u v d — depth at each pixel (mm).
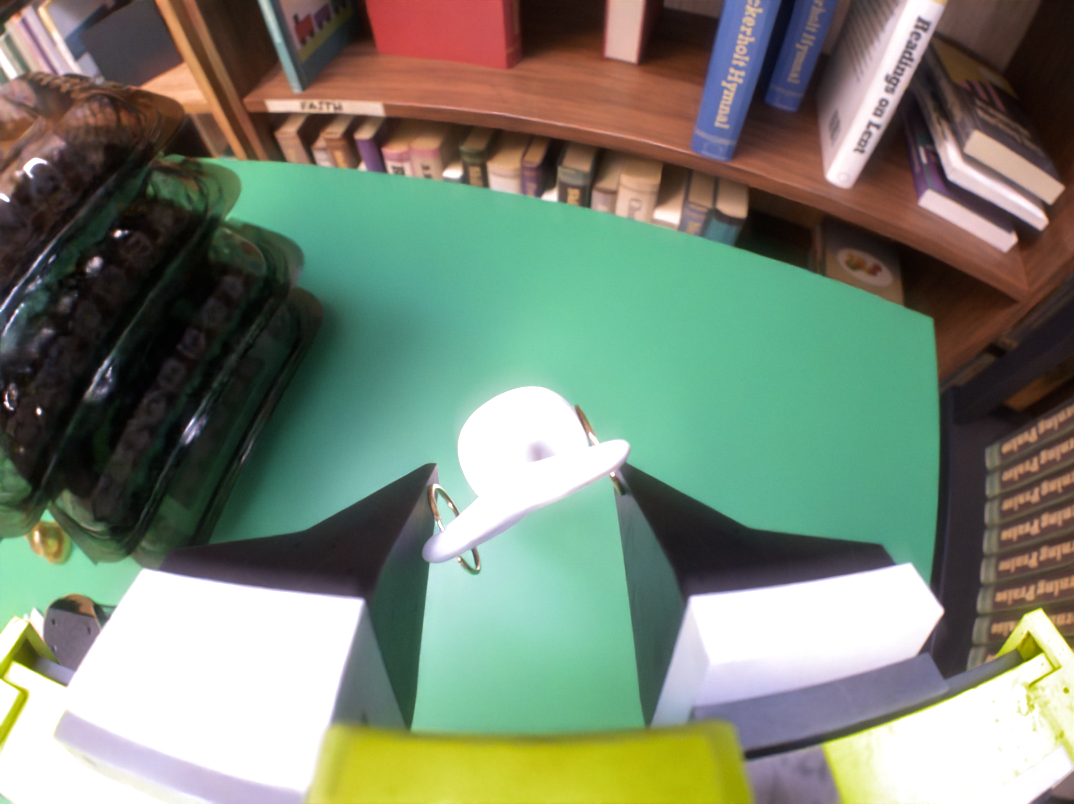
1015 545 428
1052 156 306
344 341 382
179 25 372
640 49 449
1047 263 329
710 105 361
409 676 84
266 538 80
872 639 55
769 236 770
